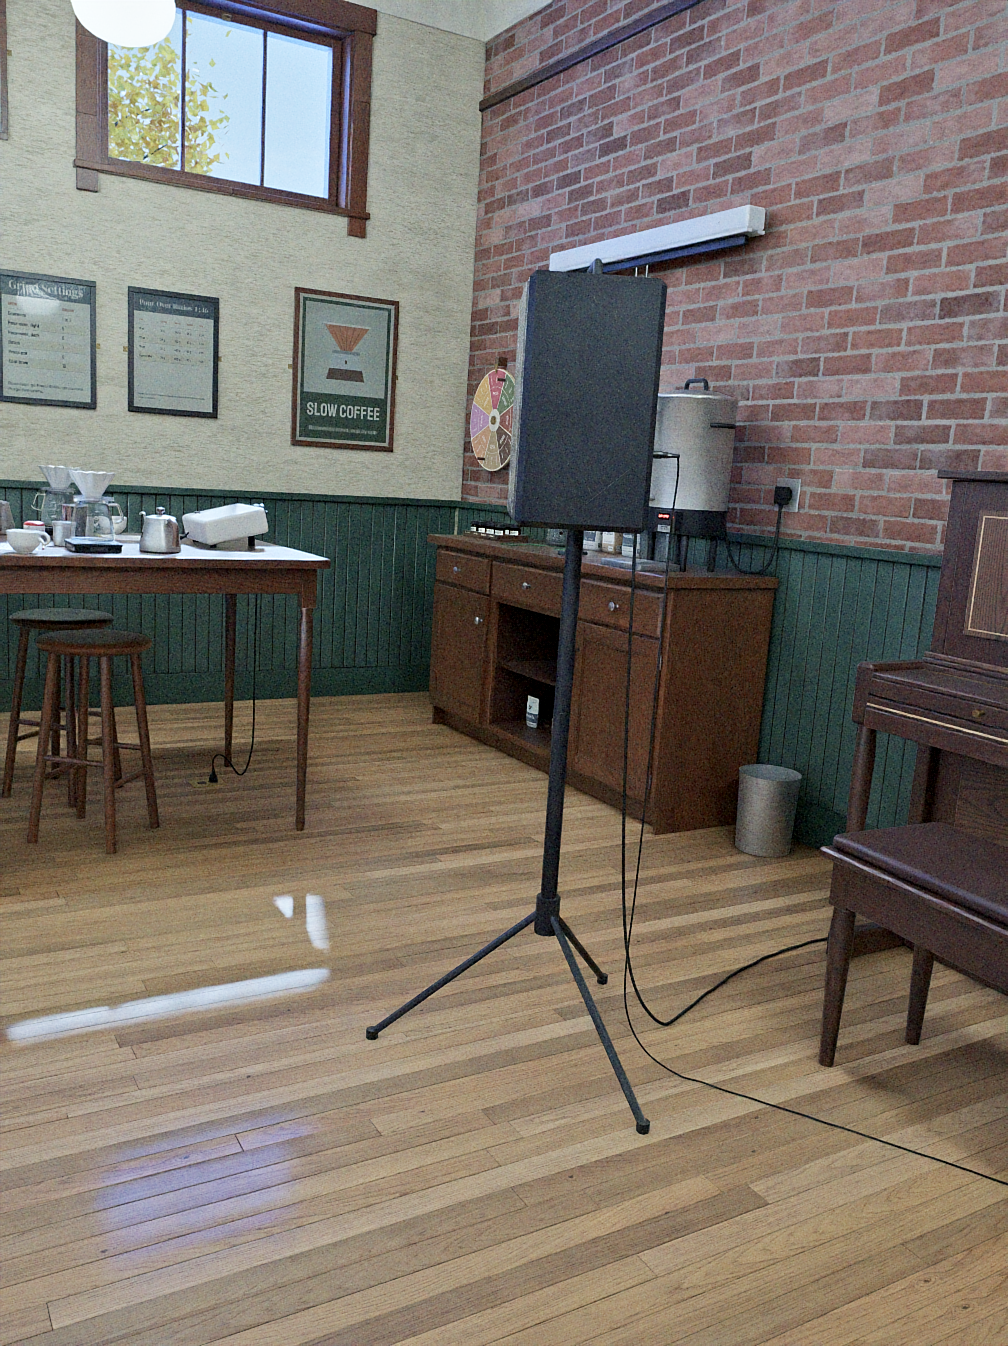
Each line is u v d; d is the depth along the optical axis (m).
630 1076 2.310
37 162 4.737
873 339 3.582
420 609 6.027
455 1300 1.657
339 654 5.838
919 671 2.833
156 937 2.828
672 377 4.462
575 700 4.222
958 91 3.278
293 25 5.227
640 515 2.070
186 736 4.838
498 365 5.539
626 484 2.059
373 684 5.962
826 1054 2.393
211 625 5.469
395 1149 2.014
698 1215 1.885
